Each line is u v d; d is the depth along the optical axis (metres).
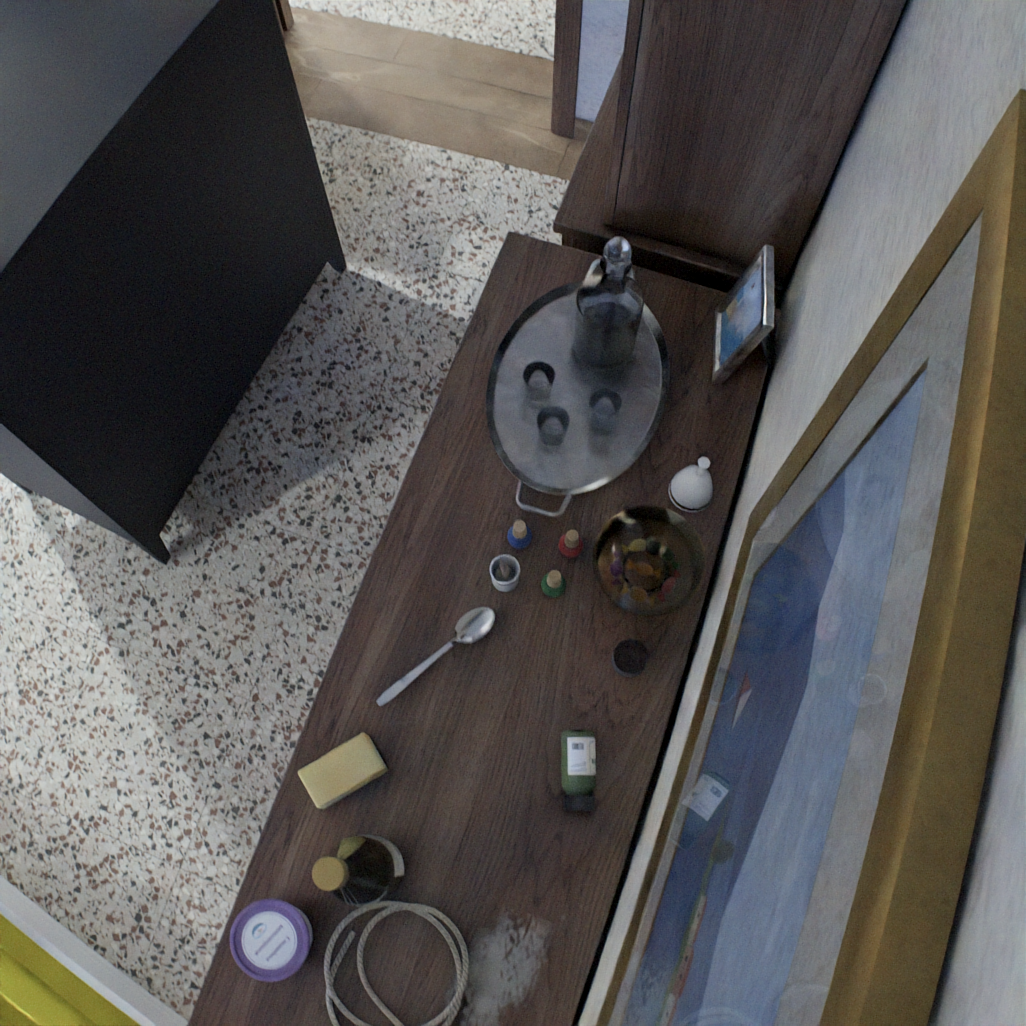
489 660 1.228
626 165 1.380
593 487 1.296
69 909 1.900
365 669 1.226
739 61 1.122
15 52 1.450
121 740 2.029
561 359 1.375
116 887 1.917
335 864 0.861
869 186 0.935
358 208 2.516
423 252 2.460
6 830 1.958
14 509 2.228
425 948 1.104
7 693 2.068
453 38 2.741
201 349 1.929
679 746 1.081
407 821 1.158
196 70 1.506
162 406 1.875
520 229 2.480
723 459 1.320
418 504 1.305
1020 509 0.317
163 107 1.471
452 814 1.160
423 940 1.107
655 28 1.120
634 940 0.758
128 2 1.481
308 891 1.129
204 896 1.911
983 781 0.292
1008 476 0.321
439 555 1.279
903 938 0.269
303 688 2.067
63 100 1.403
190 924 1.891
